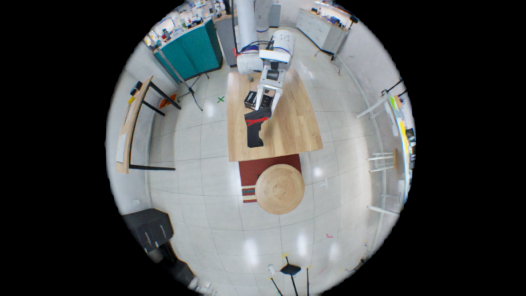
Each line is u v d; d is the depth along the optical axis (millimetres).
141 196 730
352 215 872
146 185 898
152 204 900
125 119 412
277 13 1390
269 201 528
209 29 733
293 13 1472
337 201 947
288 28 1986
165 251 571
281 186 546
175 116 1229
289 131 511
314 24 1240
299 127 516
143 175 887
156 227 563
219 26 660
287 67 283
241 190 1006
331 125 1167
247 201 979
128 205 419
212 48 968
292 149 491
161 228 633
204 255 771
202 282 548
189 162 1075
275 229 905
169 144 1129
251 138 330
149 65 610
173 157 1088
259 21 428
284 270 671
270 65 272
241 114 534
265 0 212
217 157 1089
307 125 519
